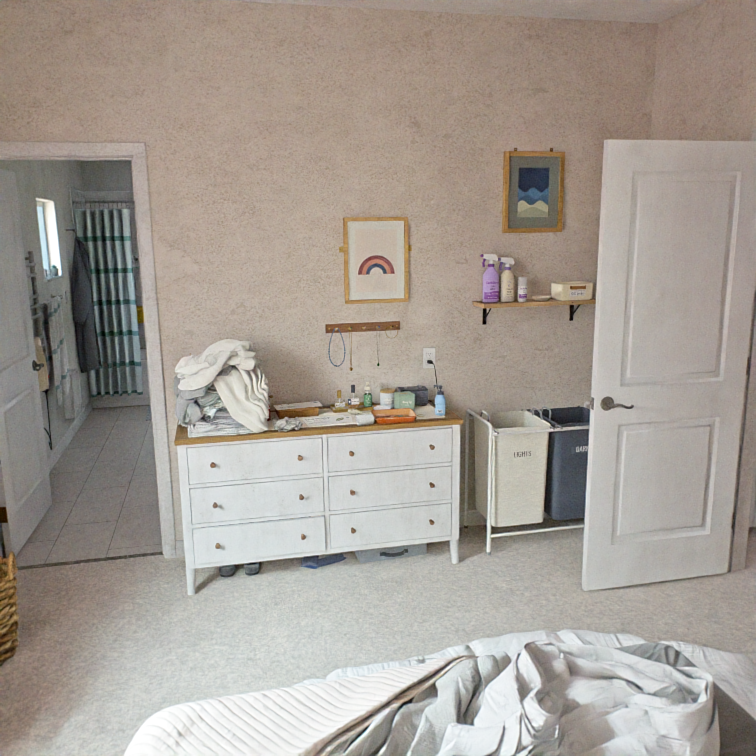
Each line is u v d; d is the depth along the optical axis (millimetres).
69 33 3193
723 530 3429
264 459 3316
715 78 3380
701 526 3409
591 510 3251
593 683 1748
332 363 3717
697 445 3304
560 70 3715
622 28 3744
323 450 3374
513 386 4014
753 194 3106
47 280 5394
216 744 1707
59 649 2949
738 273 3168
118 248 6699
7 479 3699
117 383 6990
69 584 3494
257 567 3562
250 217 3520
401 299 3750
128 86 3287
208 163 3428
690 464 3317
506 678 1767
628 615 3146
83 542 3967
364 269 3687
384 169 3617
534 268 3901
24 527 3934
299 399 3757
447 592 3367
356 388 3814
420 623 3106
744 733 1749
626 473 3253
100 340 6877
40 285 5260
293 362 3711
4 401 3715
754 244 3156
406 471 3485
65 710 2571
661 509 3332
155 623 3135
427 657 2625
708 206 3074
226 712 1819
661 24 3752
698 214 3071
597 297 3071
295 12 3380
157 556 3783
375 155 3594
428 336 3845
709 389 3255
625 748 1578
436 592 3368
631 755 1567
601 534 3288
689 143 2995
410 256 3736
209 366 3161
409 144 3620
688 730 1572
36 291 4752
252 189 3496
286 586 3445
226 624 3119
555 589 3381
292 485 3371
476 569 3590
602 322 3075
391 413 3575
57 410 5566
